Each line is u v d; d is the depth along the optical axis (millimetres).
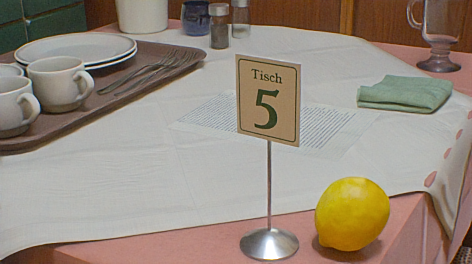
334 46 1156
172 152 758
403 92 853
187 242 581
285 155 741
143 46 1152
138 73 1038
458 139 782
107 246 578
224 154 749
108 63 1016
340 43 1168
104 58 1064
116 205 643
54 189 667
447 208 764
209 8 1139
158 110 888
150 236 592
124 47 1096
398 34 1344
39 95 862
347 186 533
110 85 974
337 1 1386
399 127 809
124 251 570
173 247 574
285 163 722
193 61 1030
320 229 544
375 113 853
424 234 684
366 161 721
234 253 562
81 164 720
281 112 506
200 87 973
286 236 567
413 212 626
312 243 573
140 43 1156
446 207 758
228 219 613
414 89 881
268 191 548
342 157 732
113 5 1715
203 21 1235
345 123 824
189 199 651
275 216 619
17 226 597
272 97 506
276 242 557
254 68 505
